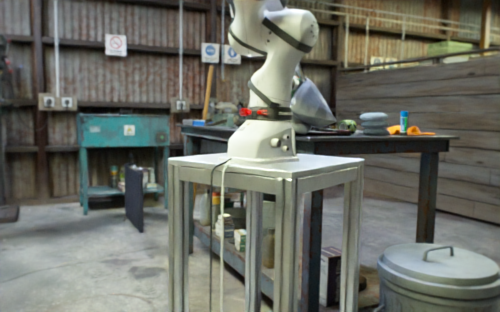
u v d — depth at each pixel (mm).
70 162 4530
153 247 3005
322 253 1635
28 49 4256
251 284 1464
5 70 3953
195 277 2468
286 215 941
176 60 4897
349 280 1242
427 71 4308
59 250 2903
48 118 4392
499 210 3661
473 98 3855
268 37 1108
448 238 3364
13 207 3938
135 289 2286
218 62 4932
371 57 5836
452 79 4048
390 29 5934
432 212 1747
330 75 5777
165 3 4625
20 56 4233
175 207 1155
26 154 4349
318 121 1471
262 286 1968
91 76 4536
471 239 3348
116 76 4624
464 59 5989
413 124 4490
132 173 3537
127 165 3765
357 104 5283
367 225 3720
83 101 4374
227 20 5105
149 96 4807
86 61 4488
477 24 6863
